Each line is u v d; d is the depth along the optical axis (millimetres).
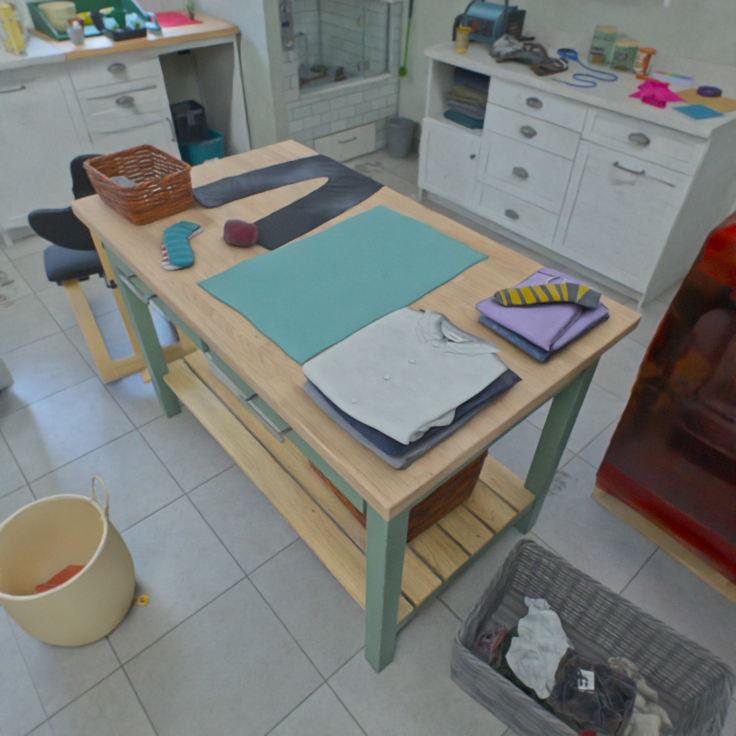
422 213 1631
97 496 1951
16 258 3077
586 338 1216
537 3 3086
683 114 2320
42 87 2869
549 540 1857
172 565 1768
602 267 2860
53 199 3180
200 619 1645
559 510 1943
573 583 1544
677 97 2466
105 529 1466
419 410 953
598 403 2332
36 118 2922
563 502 1968
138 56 3082
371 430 952
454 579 1750
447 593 1717
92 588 1426
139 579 1732
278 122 3545
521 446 2153
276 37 3246
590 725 1321
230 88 3670
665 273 2806
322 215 1603
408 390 1003
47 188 3130
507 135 2938
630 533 1882
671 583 1754
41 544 1620
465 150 3202
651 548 1842
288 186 1748
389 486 920
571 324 1183
